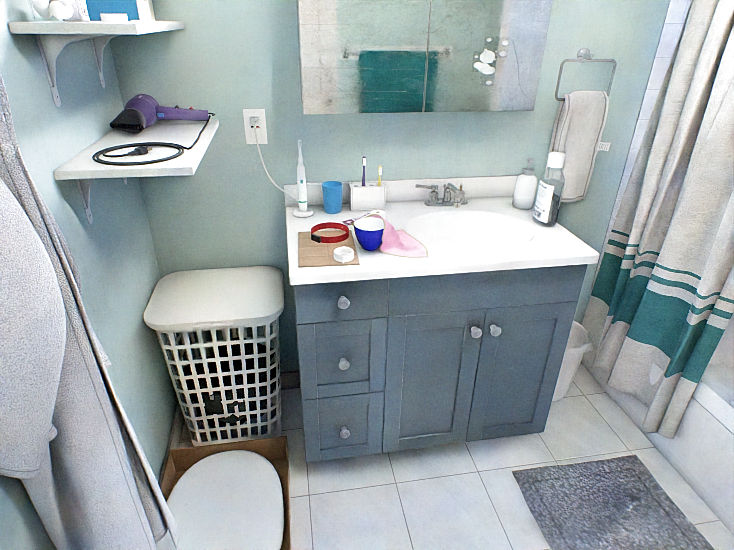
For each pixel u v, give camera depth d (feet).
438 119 5.485
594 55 5.440
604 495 5.392
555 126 5.643
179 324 4.777
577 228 6.509
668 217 5.666
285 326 6.461
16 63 2.936
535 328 5.042
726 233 4.611
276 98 5.087
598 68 5.518
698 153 4.960
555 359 5.270
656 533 4.999
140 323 4.954
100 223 4.079
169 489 5.318
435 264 4.333
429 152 5.652
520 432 5.750
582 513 5.191
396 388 5.076
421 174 5.764
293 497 5.366
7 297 2.011
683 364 5.421
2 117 1.912
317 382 4.889
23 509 2.695
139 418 4.726
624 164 6.166
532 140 5.799
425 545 4.891
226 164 5.322
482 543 4.918
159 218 5.481
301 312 4.430
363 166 5.320
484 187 5.921
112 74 4.623
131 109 4.232
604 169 6.152
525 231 5.256
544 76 5.457
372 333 4.681
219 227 5.651
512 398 5.485
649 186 5.695
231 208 5.568
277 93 5.065
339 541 4.917
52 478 2.595
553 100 5.607
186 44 4.713
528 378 5.376
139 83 4.804
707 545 4.891
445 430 5.549
